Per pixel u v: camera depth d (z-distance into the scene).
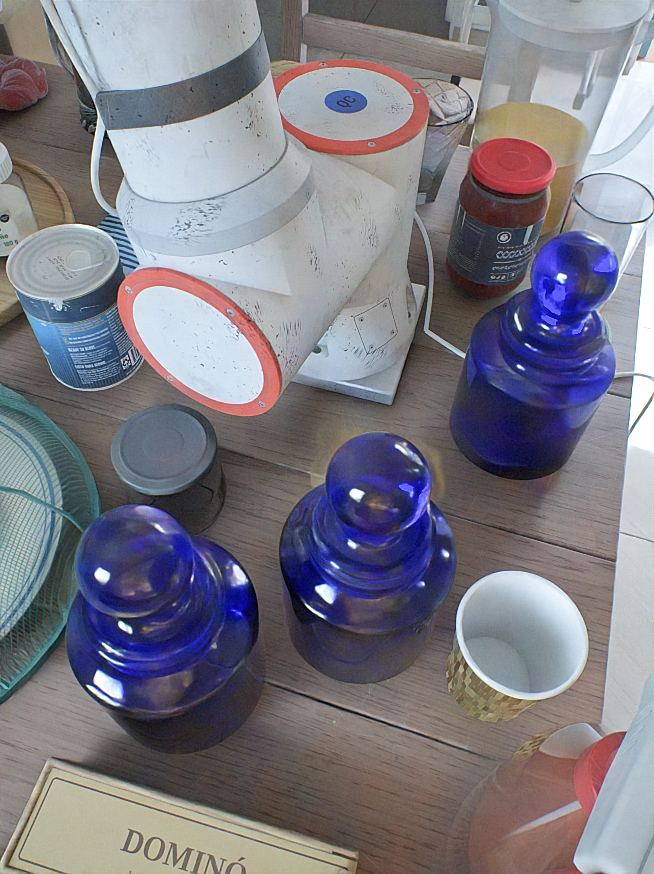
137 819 0.395
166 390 0.624
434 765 0.452
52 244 0.568
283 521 0.552
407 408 0.619
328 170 0.447
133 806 0.398
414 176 0.498
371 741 0.460
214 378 0.444
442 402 0.624
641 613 1.303
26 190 0.734
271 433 0.600
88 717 0.464
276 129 0.366
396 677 0.484
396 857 0.422
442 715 0.470
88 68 0.324
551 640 0.447
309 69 0.506
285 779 0.445
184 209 0.360
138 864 0.382
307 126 0.464
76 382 0.613
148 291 0.407
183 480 0.473
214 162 0.347
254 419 0.608
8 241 0.654
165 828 0.393
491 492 0.571
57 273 0.550
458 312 0.689
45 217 0.709
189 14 0.299
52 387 0.623
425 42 1.018
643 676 1.236
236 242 0.368
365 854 0.423
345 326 0.576
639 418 0.697
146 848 0.387
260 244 0.374
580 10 0.579
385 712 0.470
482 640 0.494
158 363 0.464
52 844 0.387
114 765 0.448
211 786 0.442
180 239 0.365
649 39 2.444
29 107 0.880
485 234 0.626
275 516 0.554
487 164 0.602
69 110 0.878
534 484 0.577
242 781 0.444
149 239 0.374
